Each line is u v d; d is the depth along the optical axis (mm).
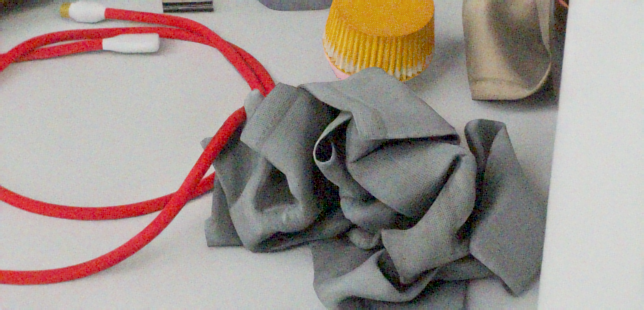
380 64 635
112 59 705
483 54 650
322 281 523
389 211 526
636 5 270
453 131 515
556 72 588
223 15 742
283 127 538
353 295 517
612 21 276
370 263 508
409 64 641
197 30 707
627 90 284
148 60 703
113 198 601
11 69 700
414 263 503
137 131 647
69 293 547
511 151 556
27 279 548
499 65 645
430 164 505
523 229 532
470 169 502
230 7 750
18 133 649
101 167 622
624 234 307
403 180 507
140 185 609
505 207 530
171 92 676
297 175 534
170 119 655
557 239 323
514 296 537
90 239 577
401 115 517
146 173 617
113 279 554
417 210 513
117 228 583
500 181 538
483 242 516
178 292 546
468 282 545
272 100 543
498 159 548
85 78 690
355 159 515
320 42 714
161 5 754
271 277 552
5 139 645
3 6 759
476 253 512
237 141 572
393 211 526
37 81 689
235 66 687
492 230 521
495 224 524
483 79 645
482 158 550
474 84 651
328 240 555
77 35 713
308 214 536
